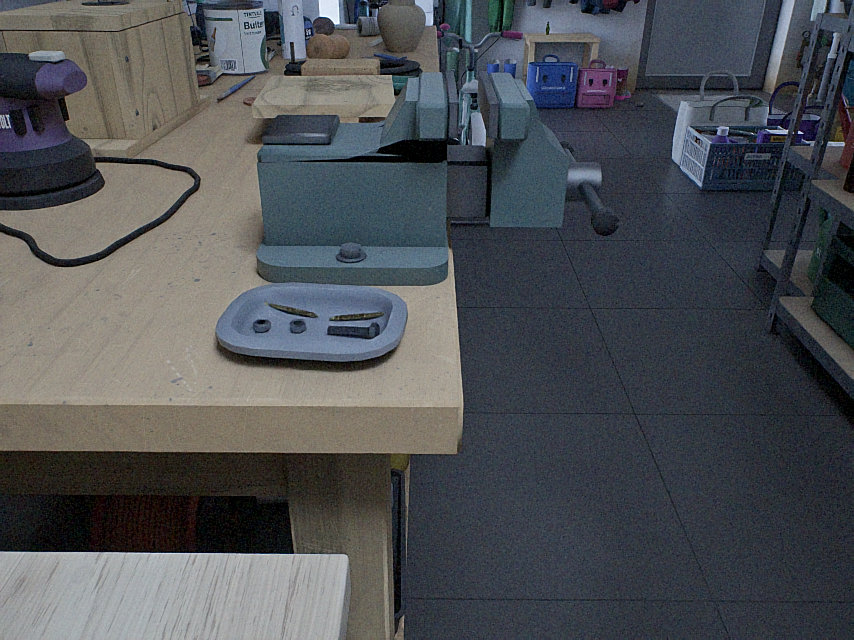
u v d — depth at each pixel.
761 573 1.436
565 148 0.656
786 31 5.356
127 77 0.815
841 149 2.459
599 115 4.936
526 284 2.596
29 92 0.647
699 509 1.593
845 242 2.071
